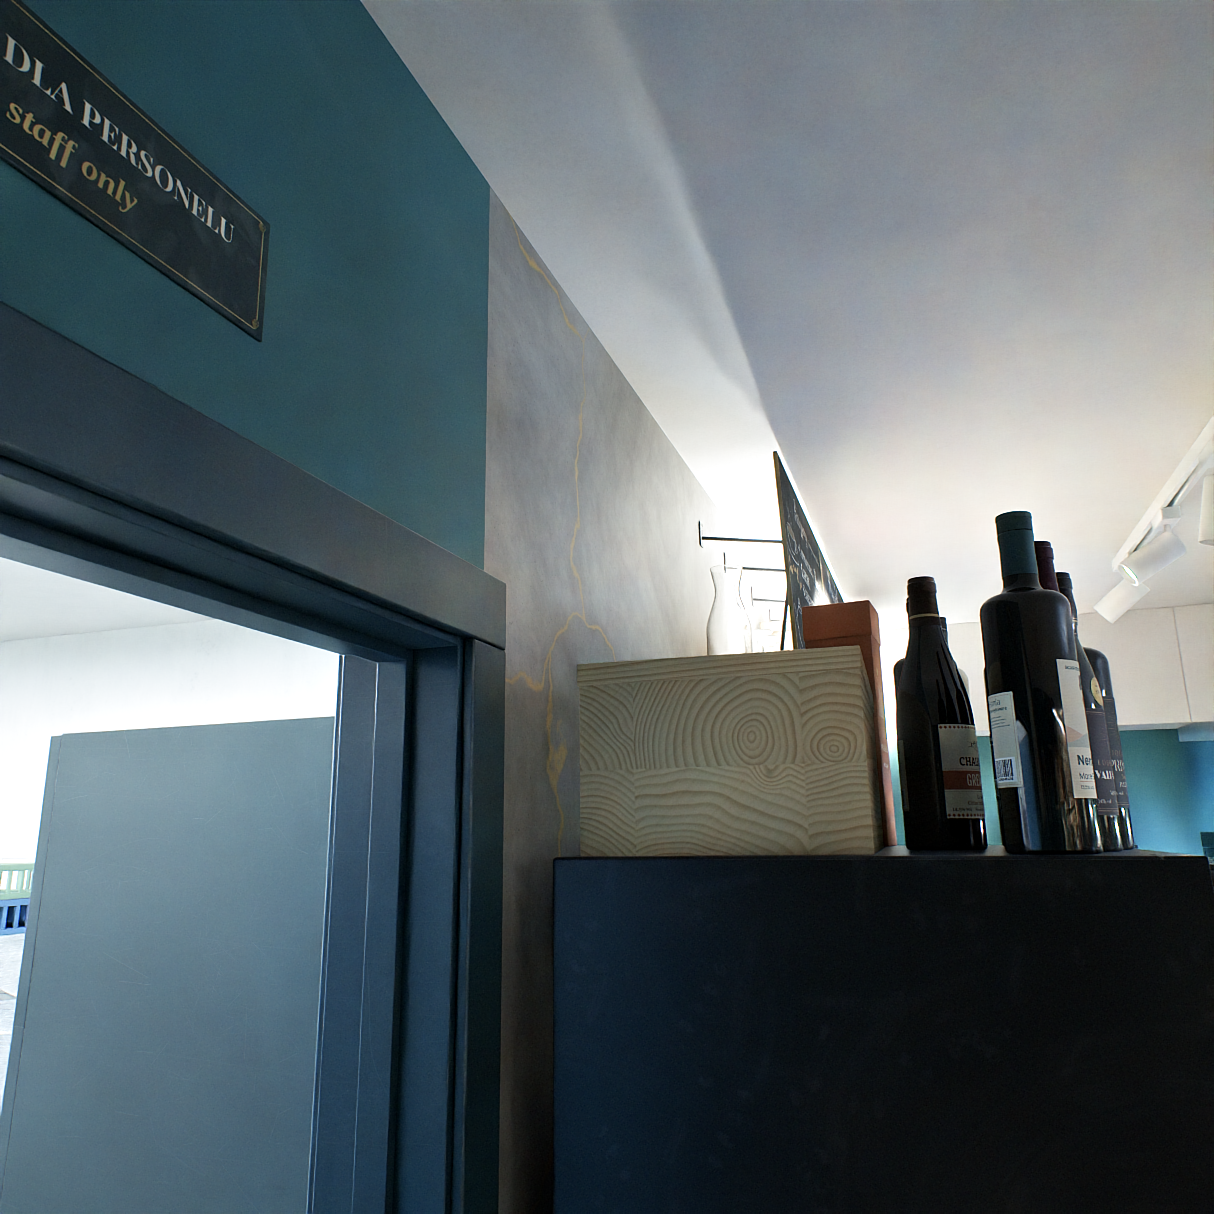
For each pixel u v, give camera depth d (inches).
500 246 41.45
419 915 32.62
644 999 32.98
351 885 33.72
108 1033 41.07
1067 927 29.29
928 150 39.32
